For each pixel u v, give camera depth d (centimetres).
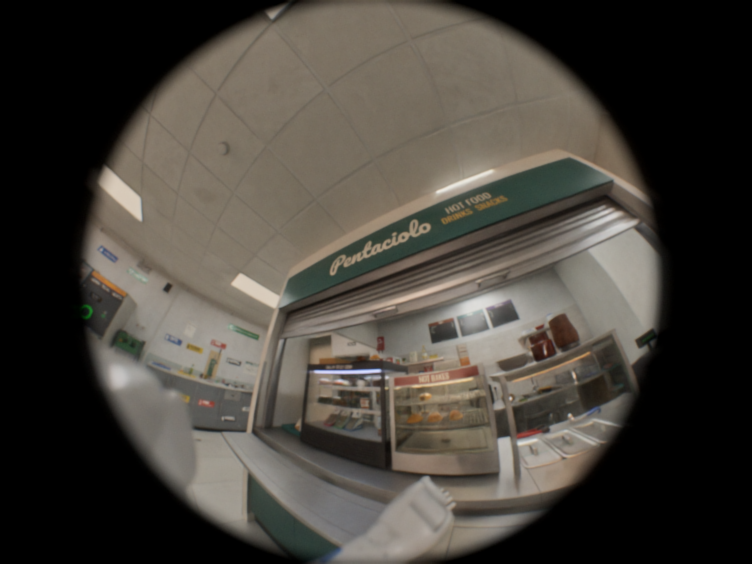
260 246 162.7
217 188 100.0
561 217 57.1
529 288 204.1
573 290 146.5
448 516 9.2
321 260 151.6
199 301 248.2
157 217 102.2
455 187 106.3
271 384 114.0
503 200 73.4
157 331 151.9
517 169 79.7
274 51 33.0
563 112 39.6
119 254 102.0
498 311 220.4
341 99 64.9
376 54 42.4
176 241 138.1
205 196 102.7
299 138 82.9
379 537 6.9
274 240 157.3
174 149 58.8
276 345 134.9
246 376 286.0
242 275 202.8
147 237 119.5
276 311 153.2
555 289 173.9
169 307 184.2
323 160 98.0
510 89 44.5
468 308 254.4
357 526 18.0
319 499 29.2
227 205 116.5
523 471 22.9
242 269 195.4
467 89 53.2
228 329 291.7
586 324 119.9
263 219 135.0
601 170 35.0
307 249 170.5
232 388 211.9
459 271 80.8
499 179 83.3
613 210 32.6
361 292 116.5
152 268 162.2
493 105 57.1
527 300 198.3
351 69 49.8
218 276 206.3
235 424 182.3
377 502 29.7
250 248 164.0
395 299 94.2
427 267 97.1
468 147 85.3
